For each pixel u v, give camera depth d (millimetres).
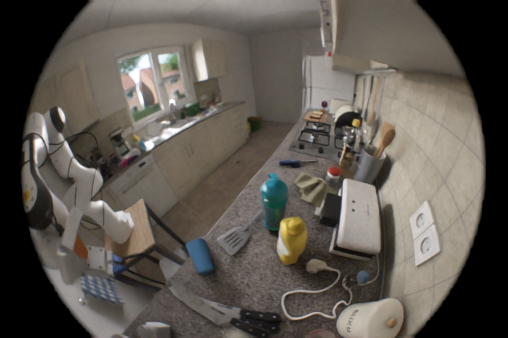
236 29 2024
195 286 273
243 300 245
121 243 416
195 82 1944
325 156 703
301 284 263
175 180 1560
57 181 335
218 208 1614
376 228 257
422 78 127
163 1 508
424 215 136
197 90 2042
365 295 175
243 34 2412
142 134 1447
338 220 335
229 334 161
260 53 2795
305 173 621
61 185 387
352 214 316
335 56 705
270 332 159
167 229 867
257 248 372
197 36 1548
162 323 152
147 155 1158
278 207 333
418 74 140
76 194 223
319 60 1180
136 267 906
